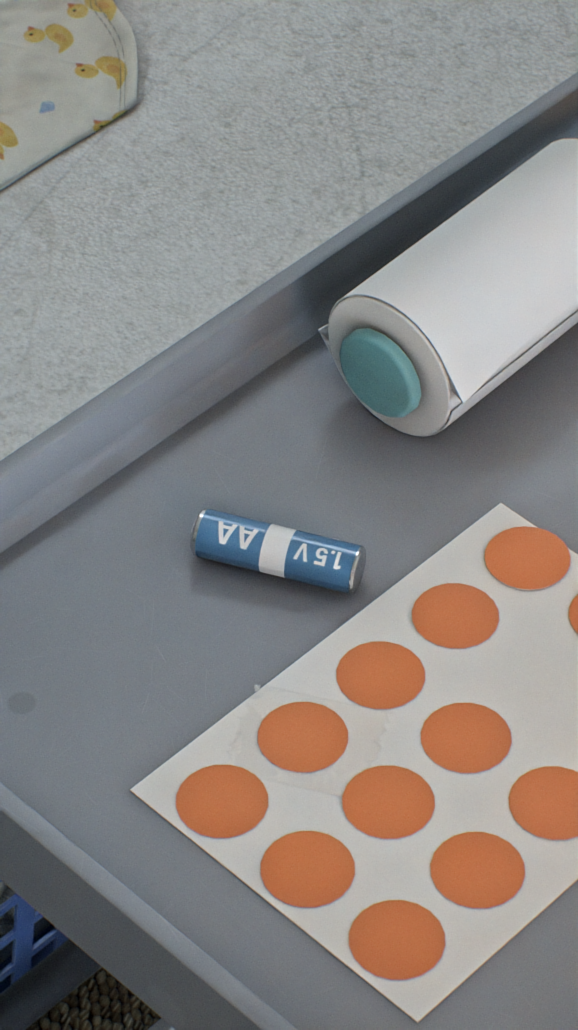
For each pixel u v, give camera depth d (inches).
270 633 30.78
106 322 40.62
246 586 31.26
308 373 33.65
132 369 39.94
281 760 29.51
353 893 28.34
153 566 31.48
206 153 43.28
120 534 31.82
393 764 29.49
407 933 27.99
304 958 27.82
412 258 32.29
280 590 31.22
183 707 30.06
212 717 29.96
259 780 29.33
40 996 49.38
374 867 28.56
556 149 33.69
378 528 31.88
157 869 28.58
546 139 36.24
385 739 29.72
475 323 31.83
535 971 27.71
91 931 28.09
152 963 27.37
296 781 29.33
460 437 32.89
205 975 26.66
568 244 32.71
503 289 32.12
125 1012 66.59
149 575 31.38
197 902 28.29
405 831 28.86
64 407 39.40
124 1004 66.75
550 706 30.03
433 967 27.72
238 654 30.57
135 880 28.48
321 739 29.71
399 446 32.79
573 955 27.84
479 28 45.48
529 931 28.04
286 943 27.95
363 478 32.43
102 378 39.81
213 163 43.12
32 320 40.65
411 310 31.57
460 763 29.48
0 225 42.11
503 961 27.80
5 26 45.21
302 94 44.30
